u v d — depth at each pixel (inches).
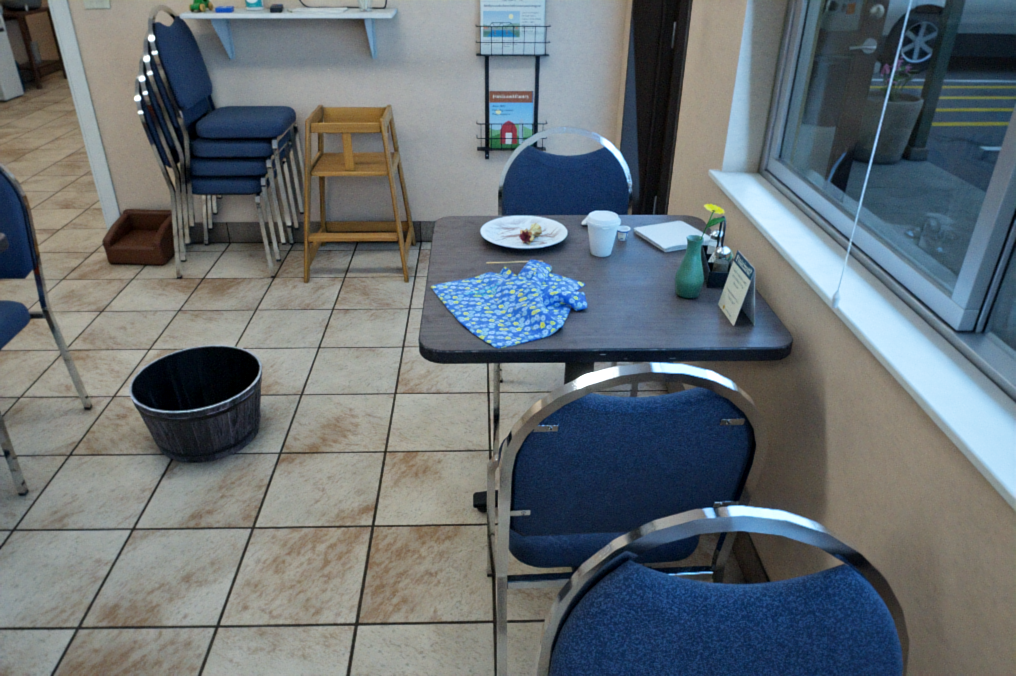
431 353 56.86
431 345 57.13
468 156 145.58
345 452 92.77
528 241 74.57
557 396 42.26
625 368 41.73
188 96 124.12
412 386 105.95
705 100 87.40
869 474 51.19
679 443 46.23
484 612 71.26
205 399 100.31
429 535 80.19
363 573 75.51
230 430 89.64
